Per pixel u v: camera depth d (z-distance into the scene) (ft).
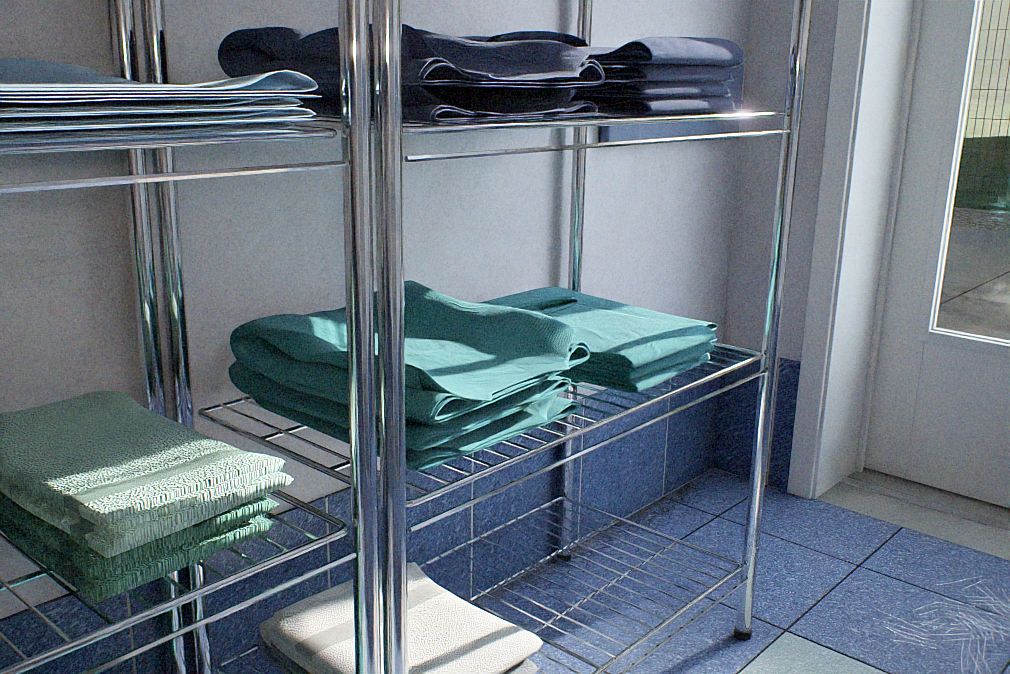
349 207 2.679
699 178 6.617
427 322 4.084
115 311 3.654
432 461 3.396
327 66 3.151
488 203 5.083
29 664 2.243
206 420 4.047
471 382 3.543
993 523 6.709
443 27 4.609
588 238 5.800
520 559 5.873
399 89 2.693
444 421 3.425
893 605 5.658
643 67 3.804
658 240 6.382
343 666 3.878
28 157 3.311
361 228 2.693
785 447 7.111
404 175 4.606
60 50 3.321
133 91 2.192
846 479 7.397
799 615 5.534
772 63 6.649
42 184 2.039
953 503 7.029
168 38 3.601
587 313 4.806
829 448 7.070
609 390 6.246
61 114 1.993
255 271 4.085
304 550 2.804
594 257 5.883
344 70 2.583
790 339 6.948
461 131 2.955
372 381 2.831
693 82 4.090
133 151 3.467
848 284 6.737
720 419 7.441
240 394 4.149
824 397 6.850
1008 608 5.648
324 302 4.394
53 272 3.451
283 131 2.430
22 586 3.591
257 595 2.695
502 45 3.761
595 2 5.419
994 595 5.788
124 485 2.699
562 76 3.391
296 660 4.057
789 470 7.111
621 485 6.585
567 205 5.586
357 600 3.012
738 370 7.254
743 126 6.881
